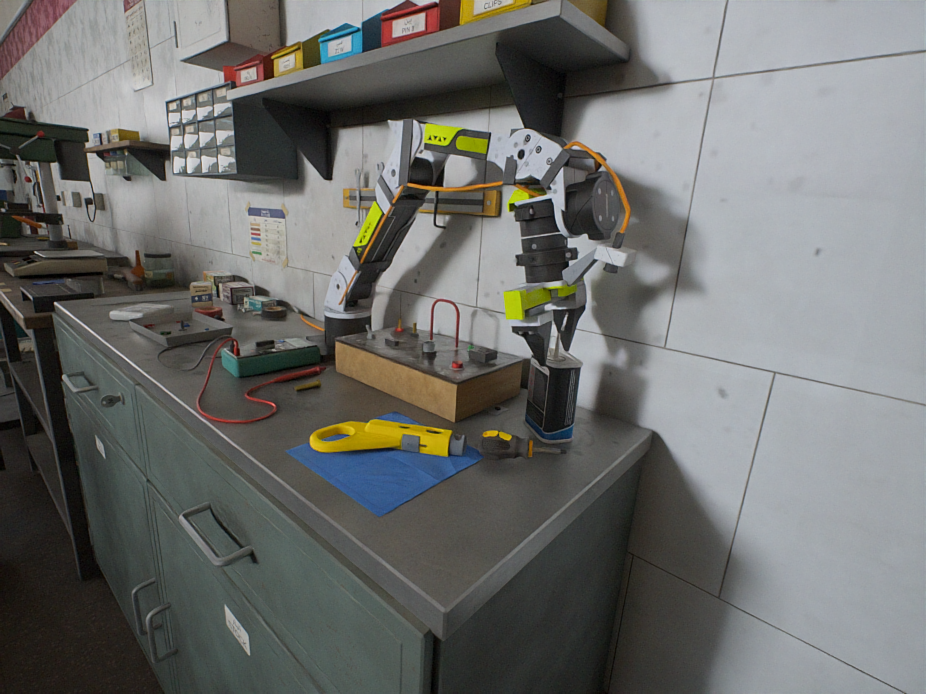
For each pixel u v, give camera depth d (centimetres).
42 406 153.2
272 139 109.7
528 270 58.0
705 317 60.1
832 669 57.2
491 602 41.0
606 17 61.9
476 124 78.5
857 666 55.4
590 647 68.1
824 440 53.9
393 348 76.5
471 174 80.9
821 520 55.4
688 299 61.1
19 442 226.4
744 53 52.8
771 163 52.9
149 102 173.1
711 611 65.9
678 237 60.6
